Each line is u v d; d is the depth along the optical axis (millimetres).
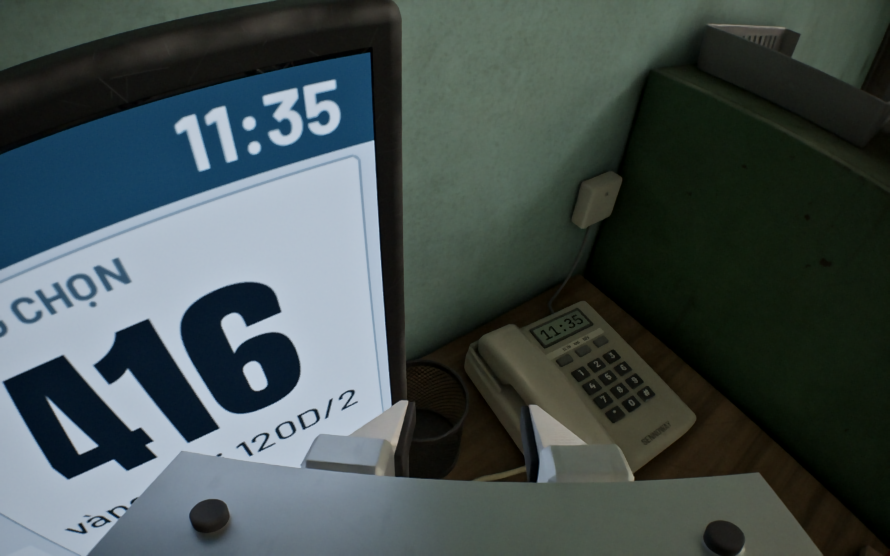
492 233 466
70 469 114
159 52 73
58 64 65
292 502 64
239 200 101
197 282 107
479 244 464
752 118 369
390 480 70
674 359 527
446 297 488
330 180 114
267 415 157
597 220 538
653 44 430
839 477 391
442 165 366
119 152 78
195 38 76
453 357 521
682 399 483
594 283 648
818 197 341
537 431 100
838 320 358
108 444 118
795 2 582
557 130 425
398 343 181
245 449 161
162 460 137
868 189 299
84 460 115
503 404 436
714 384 518
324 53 93
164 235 95
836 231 336
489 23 304
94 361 100
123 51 70
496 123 372
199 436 141
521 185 445
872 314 326
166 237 95
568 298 599
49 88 64
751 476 65
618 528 58
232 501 63
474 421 461
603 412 427
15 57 153
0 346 81
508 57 334
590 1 343
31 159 67
